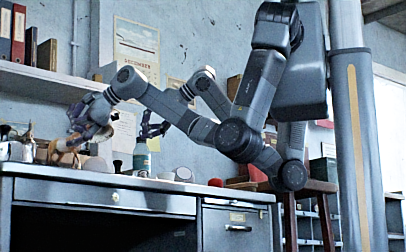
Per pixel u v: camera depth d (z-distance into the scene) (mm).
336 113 1967
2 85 2883
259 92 1841
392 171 5639
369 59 1986
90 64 3312
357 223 1869
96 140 2831
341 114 1953
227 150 1812
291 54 1997
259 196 2654
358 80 1961
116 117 2174
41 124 3068
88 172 2129
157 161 3495
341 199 1912
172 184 2357
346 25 2024
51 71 2856
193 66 3813
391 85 5770
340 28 2026
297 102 2001
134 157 2599
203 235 2450
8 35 2768
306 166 3968
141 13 3621
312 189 2875
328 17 2071
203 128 1905
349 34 2015
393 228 4333
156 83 3590
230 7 4133
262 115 1863
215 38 3985
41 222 2539
